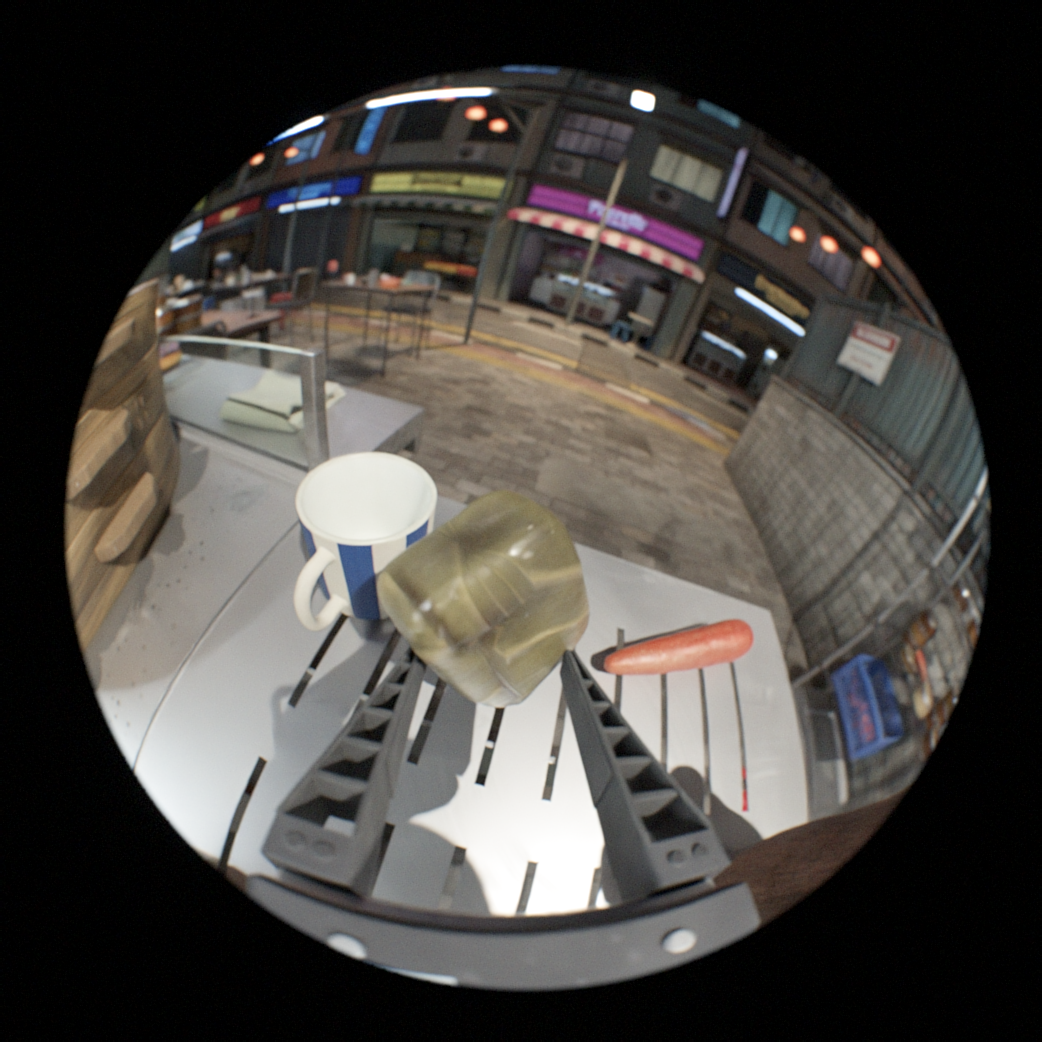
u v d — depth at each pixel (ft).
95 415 0.284
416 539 0.606
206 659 0.505
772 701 0.830
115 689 0.302
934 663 1.994
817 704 3.621
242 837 0.286
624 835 0.199
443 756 0.564
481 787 0.536
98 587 0.364
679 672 0.850
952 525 2.366
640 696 0.771
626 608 0.979
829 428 5.651
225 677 0.503
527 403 9.307
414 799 0.484
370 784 0.196
